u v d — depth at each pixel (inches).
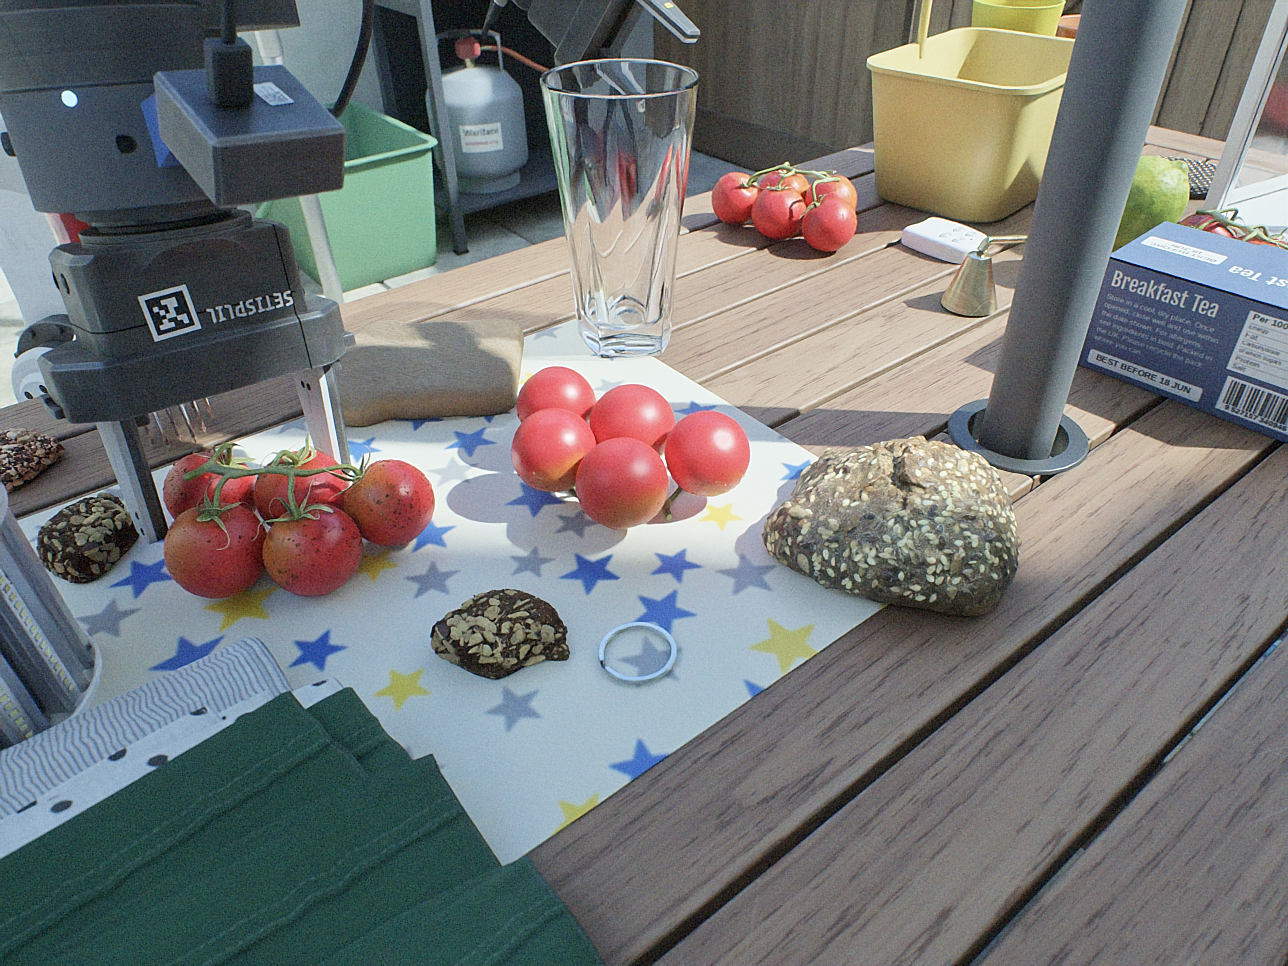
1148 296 19.80
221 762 10.93
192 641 15.01
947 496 15.26
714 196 28.54
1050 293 16.76
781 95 111.75
